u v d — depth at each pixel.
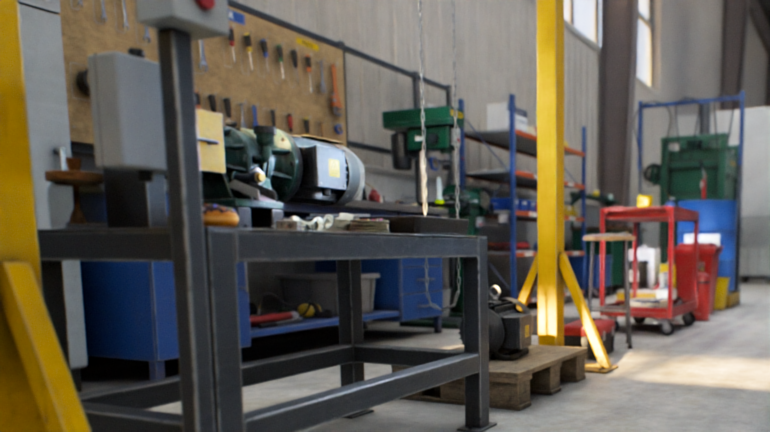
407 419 2.394
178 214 1.233
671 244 4.536
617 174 10.187
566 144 7.599
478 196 5.912
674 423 2.331
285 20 4.595
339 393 1.618
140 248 1.348
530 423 2.333
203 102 3.825
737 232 7.251
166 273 2.903
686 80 14.888
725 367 3.421
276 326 3.549
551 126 3.277
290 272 4.691
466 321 2.220
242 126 4.015
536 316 5.919
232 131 1.730
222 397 1.315
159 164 1.269
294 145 1.852
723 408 2.549
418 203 4.688
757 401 2.665
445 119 5.009
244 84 4.070
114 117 1.206
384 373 3.277
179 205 1.230
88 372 3.338
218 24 1.218
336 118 4.781
